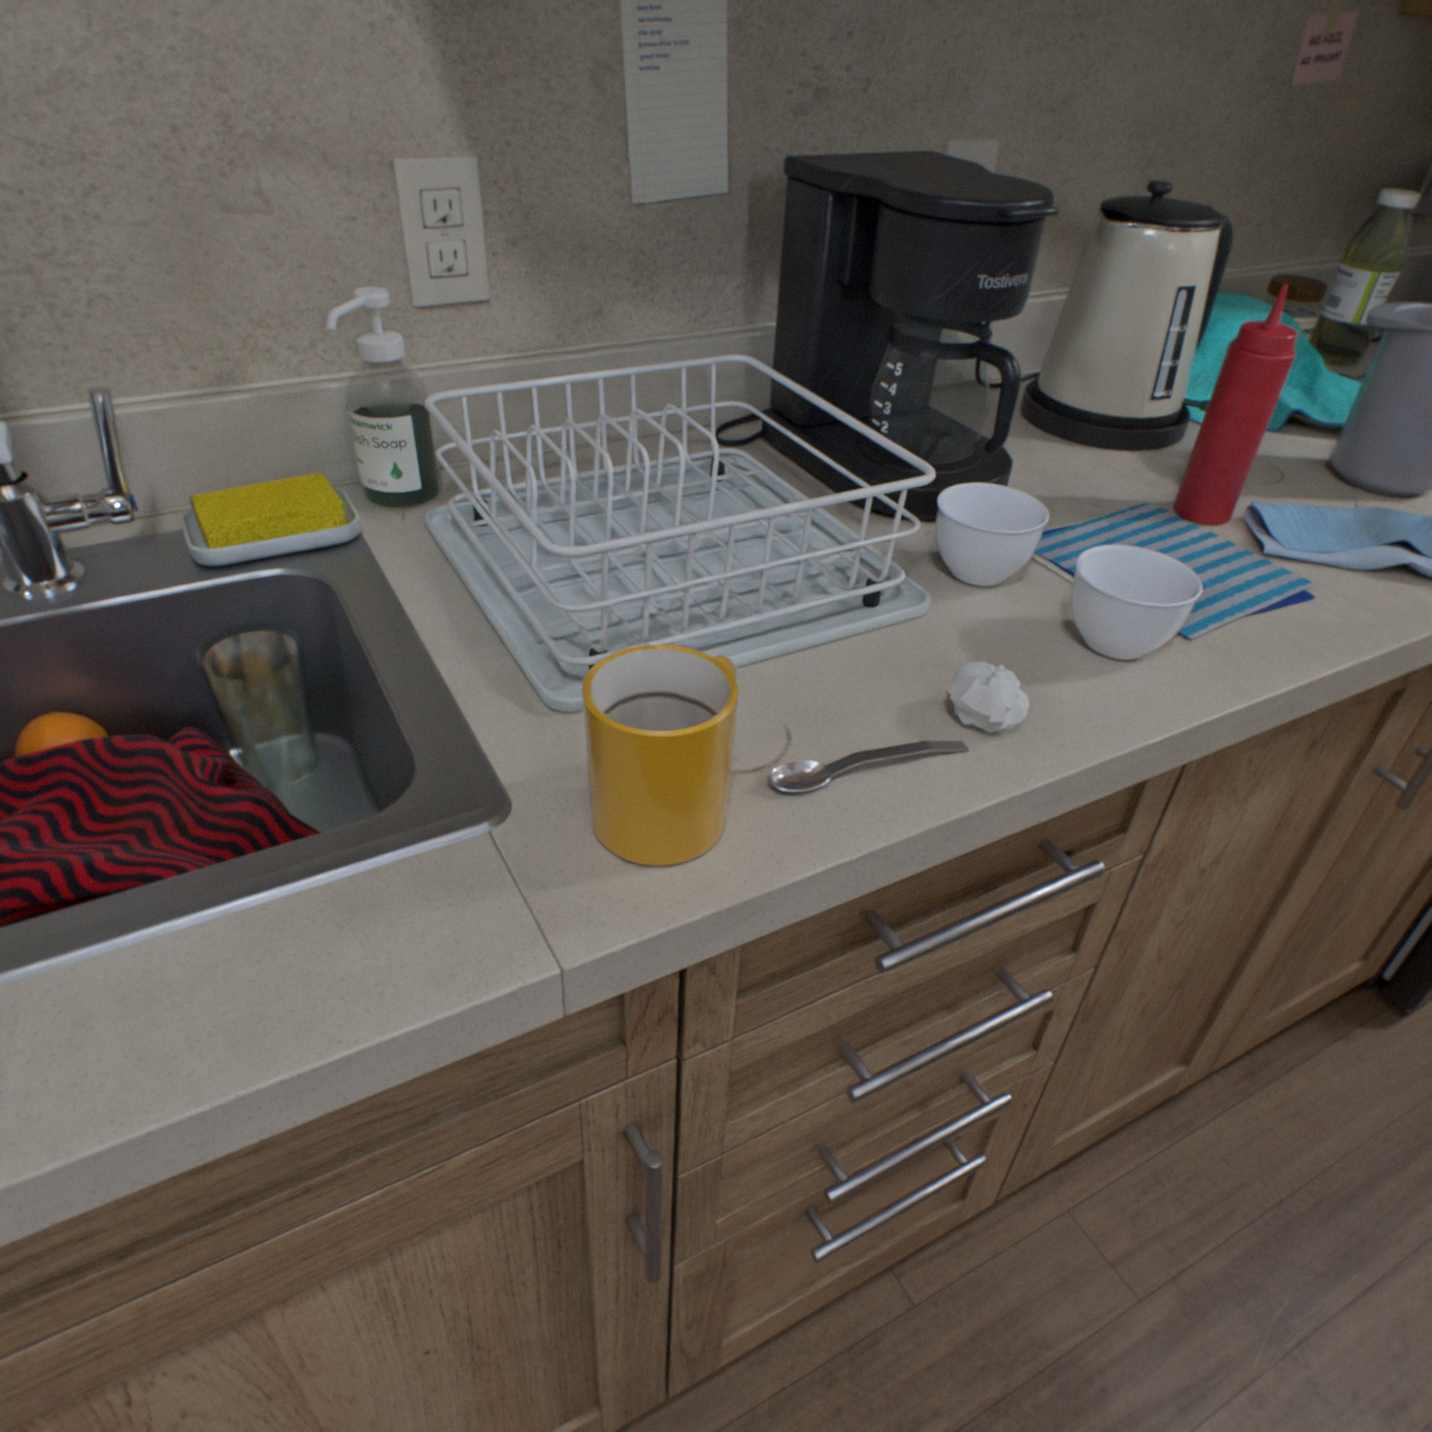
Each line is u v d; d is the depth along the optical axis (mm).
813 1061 791
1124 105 1123
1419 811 1208
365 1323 682
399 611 742
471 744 625
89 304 763
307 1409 709
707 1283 921
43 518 718
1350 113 1302
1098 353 1038
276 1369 660
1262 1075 1510
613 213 916
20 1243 485
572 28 817
